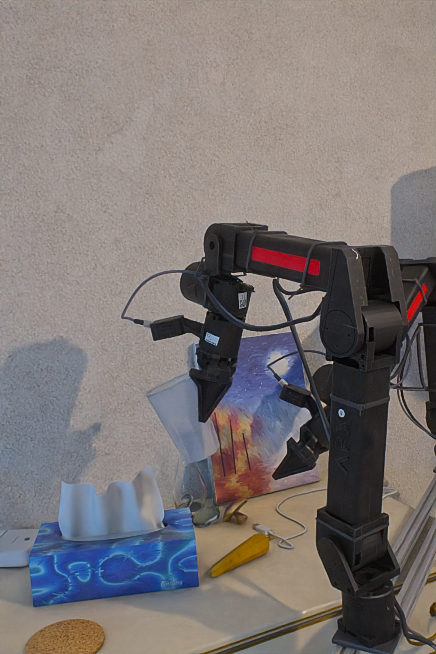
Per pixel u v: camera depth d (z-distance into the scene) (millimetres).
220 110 1258
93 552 908
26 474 1144
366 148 1413
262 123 1300
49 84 1117
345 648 737
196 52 1229
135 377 1220
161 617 857
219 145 1262
